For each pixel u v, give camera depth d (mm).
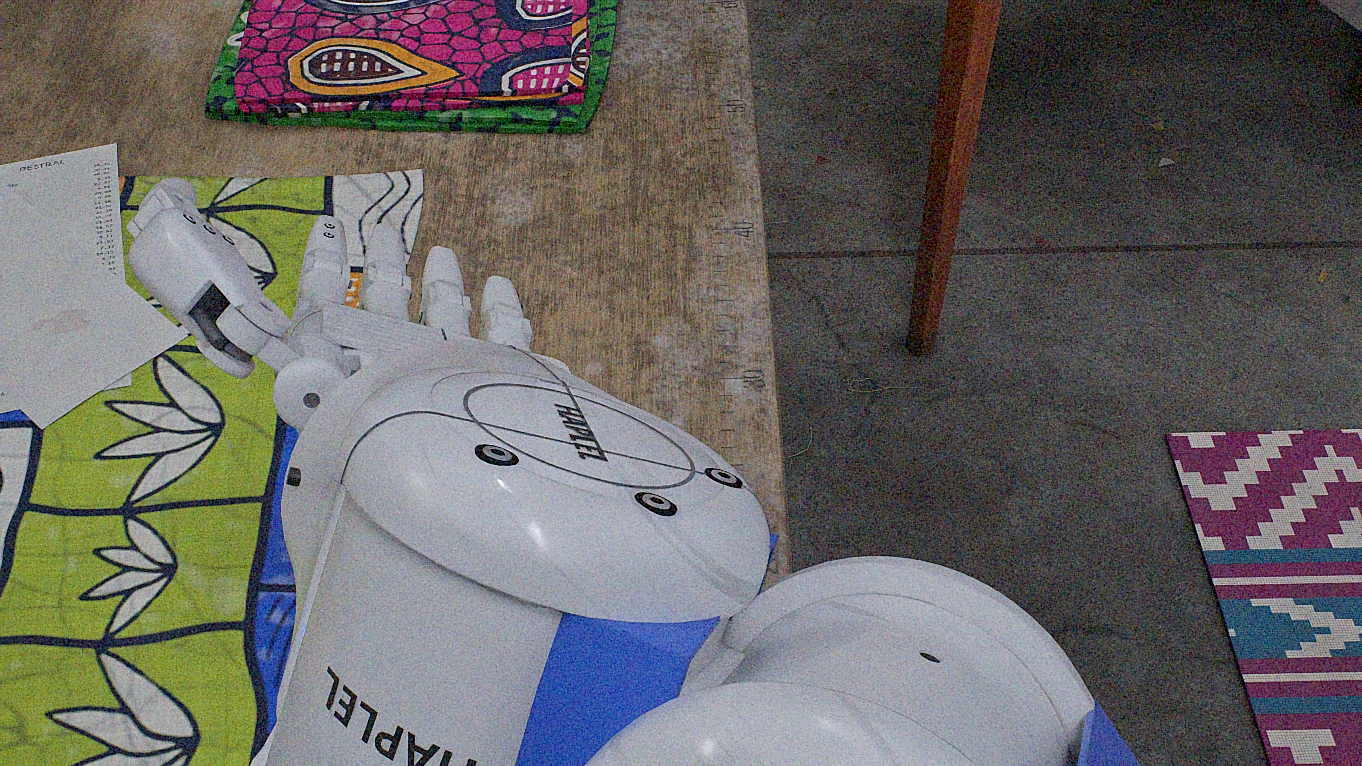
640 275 682
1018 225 1987
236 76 770
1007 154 2092
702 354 646
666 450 257
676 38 813
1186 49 2262
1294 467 1683
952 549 1618
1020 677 257
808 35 2303
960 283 1910
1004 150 2099
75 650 545
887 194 2036
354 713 232
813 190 2044
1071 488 1675
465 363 276
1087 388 1780
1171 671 1509
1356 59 2238
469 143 752
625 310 666
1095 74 2221
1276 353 1816
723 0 839
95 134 761
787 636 255
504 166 738
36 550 577
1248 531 1622
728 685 210
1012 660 261
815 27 2318
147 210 367
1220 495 1657
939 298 1753
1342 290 1891
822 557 1614
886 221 1997
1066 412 1754
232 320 337
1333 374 1790
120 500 594
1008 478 1686
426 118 757
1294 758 1433
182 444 614
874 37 2297
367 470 228
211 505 591
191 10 840
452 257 493
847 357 1822
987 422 1745
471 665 223
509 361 285
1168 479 1682
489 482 219
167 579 567
